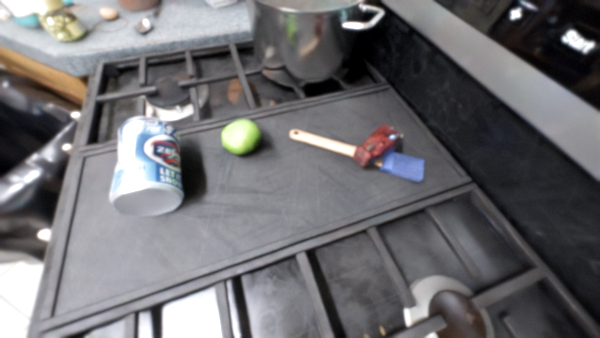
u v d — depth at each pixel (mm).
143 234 270
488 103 276
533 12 204
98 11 549
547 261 261
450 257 291
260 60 414
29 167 461
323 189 309
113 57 475
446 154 343
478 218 322
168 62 497
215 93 453
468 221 319
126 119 408
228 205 293
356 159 313
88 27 507
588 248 223
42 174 467
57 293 234
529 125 242
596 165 189
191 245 264
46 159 476
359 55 487
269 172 322
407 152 348
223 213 286
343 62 404
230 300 259
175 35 498
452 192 308
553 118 207
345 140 358
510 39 224
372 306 260
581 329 248
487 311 260
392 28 392
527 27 211
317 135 362
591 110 185
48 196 485
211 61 512
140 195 245
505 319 230
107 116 411
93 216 280
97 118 400
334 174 323
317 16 316
